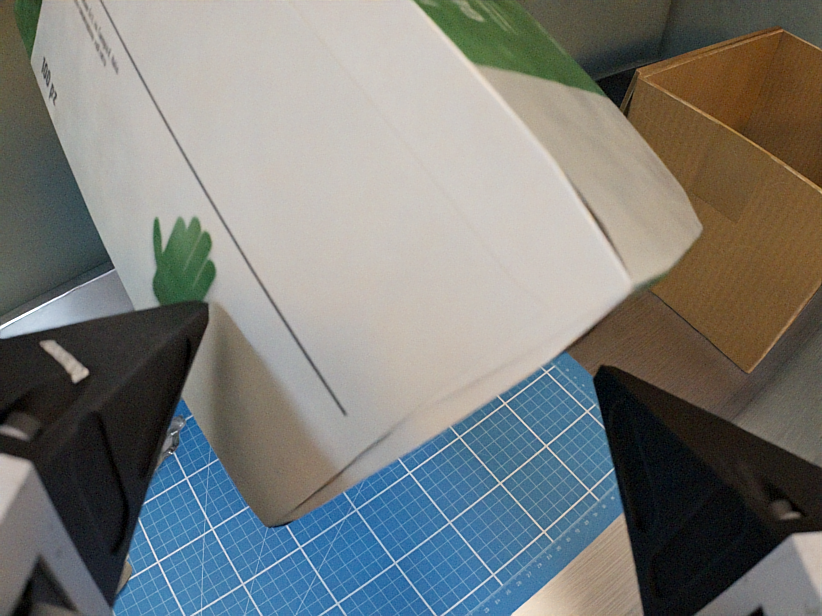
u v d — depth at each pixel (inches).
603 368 4.63
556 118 2.88
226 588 13.37
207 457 15.92
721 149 14.73
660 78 16.76
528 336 2.75
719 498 2.86
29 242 16.46
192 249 4.50
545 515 14.80
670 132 16.09
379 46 2.82
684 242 3.15
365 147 3.05
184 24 3.82
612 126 3.74
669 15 28.76
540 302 2.65
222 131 3.83
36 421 2.05
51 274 17.83
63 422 2.12
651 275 2.49
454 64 2.58
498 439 16.39
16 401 2.18
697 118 14.95
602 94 4.32
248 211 3.87
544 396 17.35
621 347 18.71
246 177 3.78
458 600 13.30
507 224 2.65
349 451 3.89
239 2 3.38
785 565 2.18
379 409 3.57
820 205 12.66
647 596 3.25
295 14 3.11
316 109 3.20
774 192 13.82
